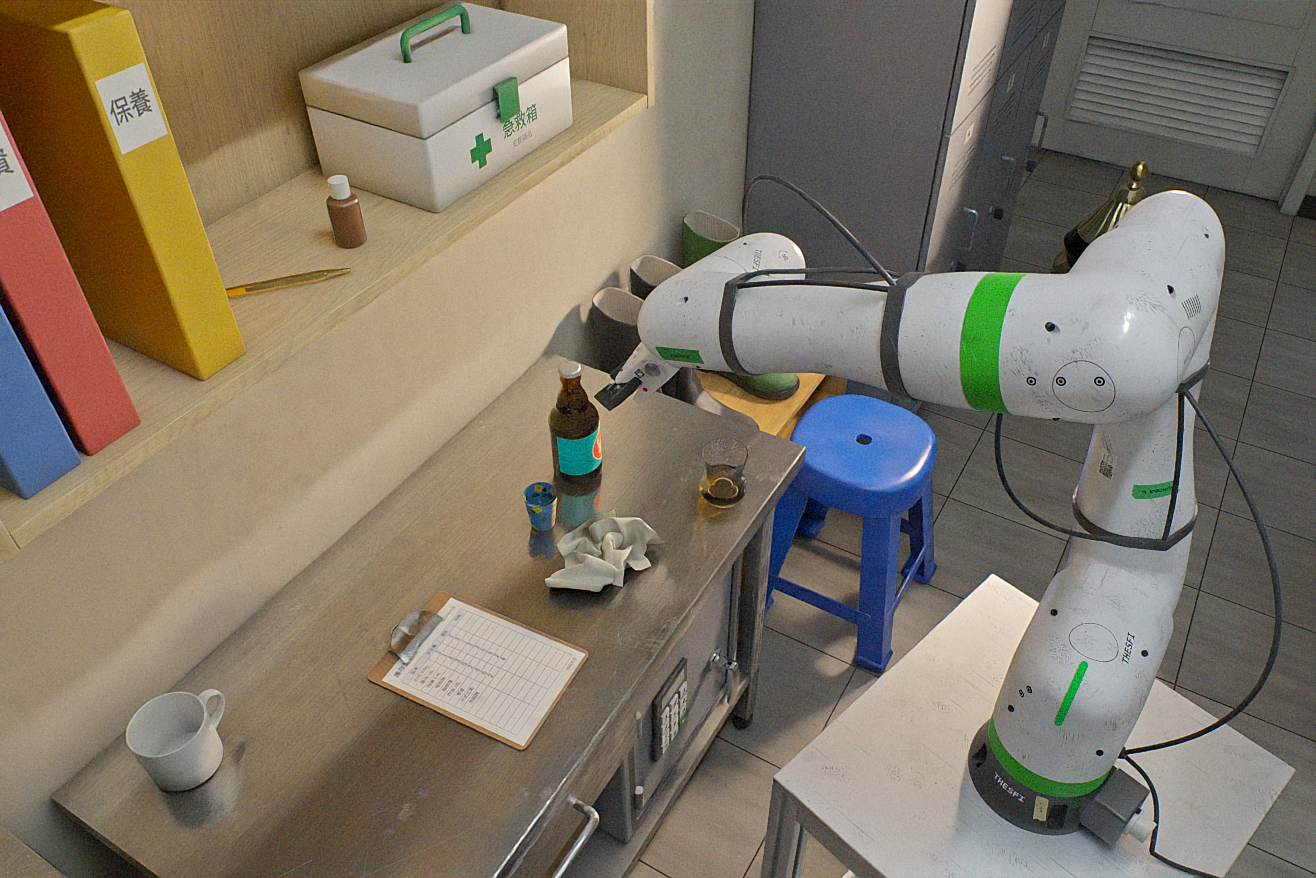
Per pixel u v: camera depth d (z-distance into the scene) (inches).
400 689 50.05
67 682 44.80
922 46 75.51
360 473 57.60
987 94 84.72
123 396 32.18
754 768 79.57
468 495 60.26
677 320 41.80
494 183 45.34
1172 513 41.57
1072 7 144.86
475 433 64.40
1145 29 141.76
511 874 44.63
